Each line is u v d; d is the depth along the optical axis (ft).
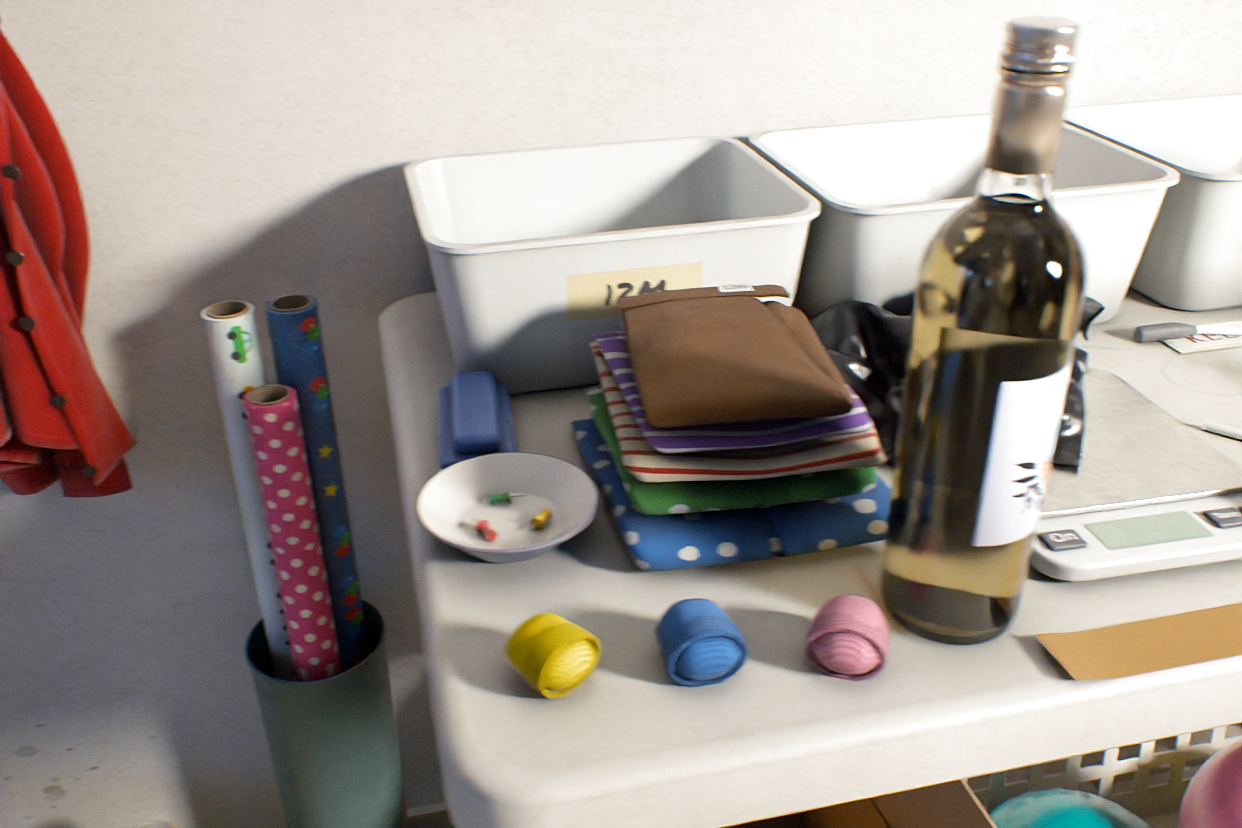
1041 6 3.445
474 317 2.607
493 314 2.606
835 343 2.710
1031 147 1.565
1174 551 2.060
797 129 3.321
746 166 3.107
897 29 3.374
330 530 3.353
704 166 3.282
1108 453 2.340
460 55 3.122
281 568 3.227
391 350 2.988
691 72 3.292
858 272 2.796
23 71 2.793
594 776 1.674
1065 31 1.492
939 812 3.286
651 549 2.066
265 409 2.968
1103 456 2.330
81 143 3.005
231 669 3.906
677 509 2.083
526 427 2.617
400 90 3.129
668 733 1.754
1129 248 2.928
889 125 3.368
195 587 3.720
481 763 1.700
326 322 3.395
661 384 2.107
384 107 3.140
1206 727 1.919
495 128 3.238
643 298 2.466
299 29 2.996
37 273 2.819
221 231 3.197
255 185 3.159
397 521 3.779
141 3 2.882
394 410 2.719
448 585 2.093
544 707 1.809
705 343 2.254
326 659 3.401
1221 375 2.791
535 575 2.117
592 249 2.572
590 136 3.313
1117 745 1.886
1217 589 2.046
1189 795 3.548
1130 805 4.571
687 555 2.072
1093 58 3.567
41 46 2.876
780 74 3.357
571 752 1.722
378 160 3.205
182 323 3.296
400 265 3.365
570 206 3.243
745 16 3.252
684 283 2.677
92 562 3.591
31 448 3.131
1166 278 3.107
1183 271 3.060
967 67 3.483
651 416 2.023
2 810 3.963
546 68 3.192
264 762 4.131
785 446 2.128
